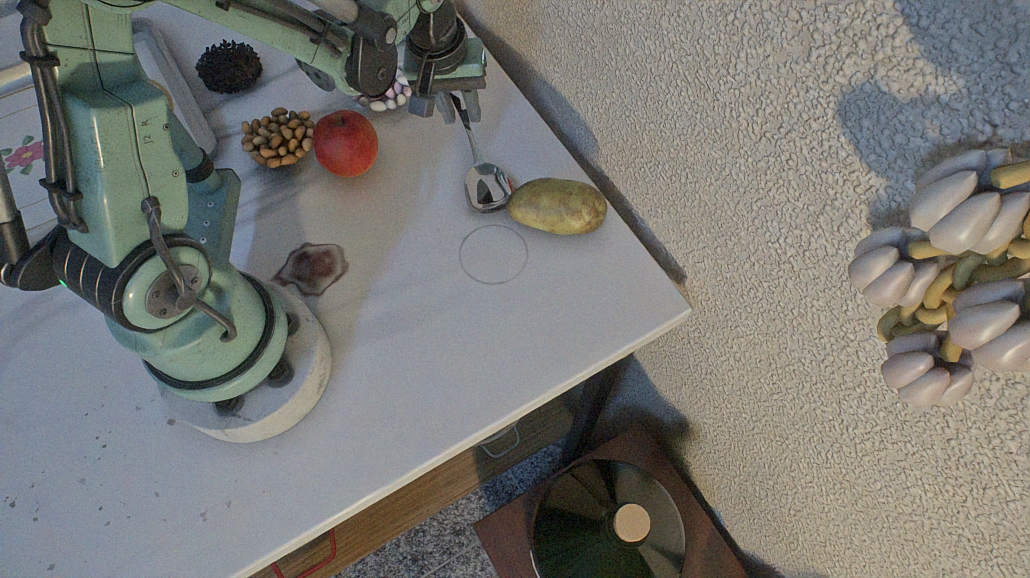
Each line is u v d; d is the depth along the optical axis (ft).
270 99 2.407
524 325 1.969
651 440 3.060
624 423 3.629
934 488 1.495
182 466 1.771
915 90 1.059
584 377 1.947
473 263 2.072
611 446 3.047
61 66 0.996
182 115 2.356
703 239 1.894
